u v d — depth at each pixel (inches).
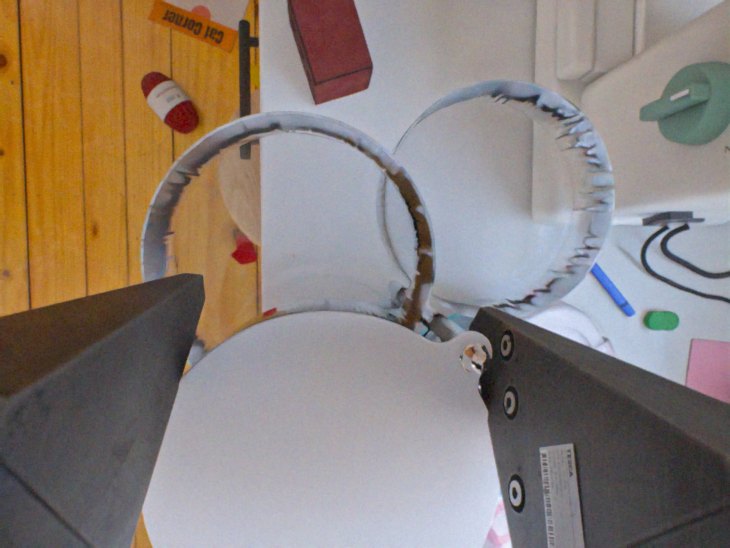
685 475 2.57
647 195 12.33
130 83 44.35
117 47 44.08
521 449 4.38
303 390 4.97
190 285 4.84
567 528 3.53
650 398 3.10
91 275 45.06
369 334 4.95
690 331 18.19
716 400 3.26
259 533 5.15
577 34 14.10
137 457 3.74
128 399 3.37
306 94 16.55
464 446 5.22
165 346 4.17
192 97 44.86
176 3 44.09
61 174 44.33
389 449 5.15
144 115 44.62
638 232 17.80
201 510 5.05
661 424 2.78
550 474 3.84
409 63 16.77
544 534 3.84
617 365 3.84
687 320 18.15
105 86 44.20
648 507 2.80
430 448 5.19
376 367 5.01
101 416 2.92
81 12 43.66
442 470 5.24
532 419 4.24
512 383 4.71
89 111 44.21
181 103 42.13
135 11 44.03
